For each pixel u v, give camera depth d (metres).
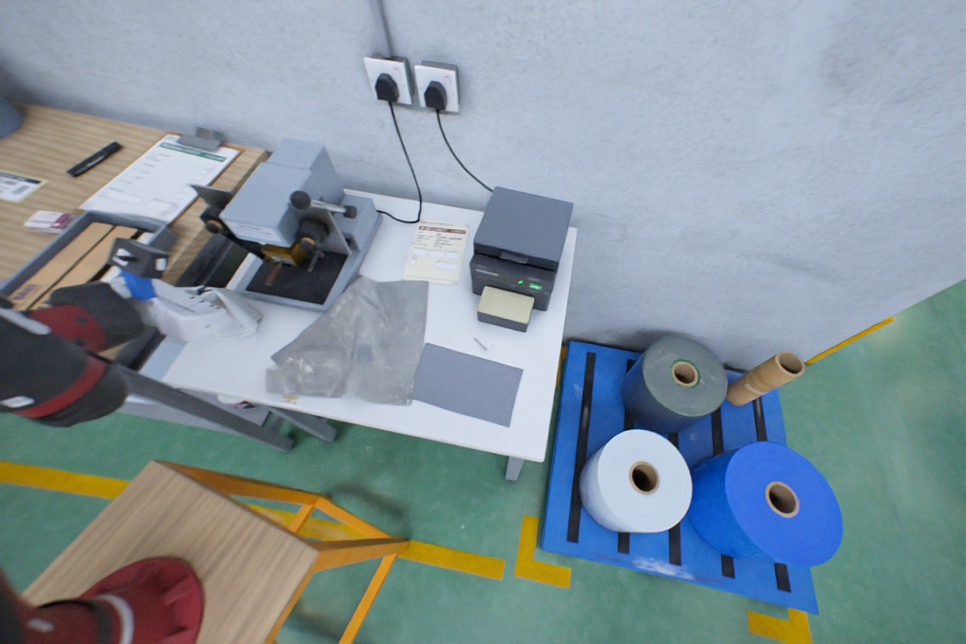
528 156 0.976
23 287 0.803
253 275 0.958
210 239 1.011
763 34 0.675
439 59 0.812
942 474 1.600
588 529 1.321
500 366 0.896
